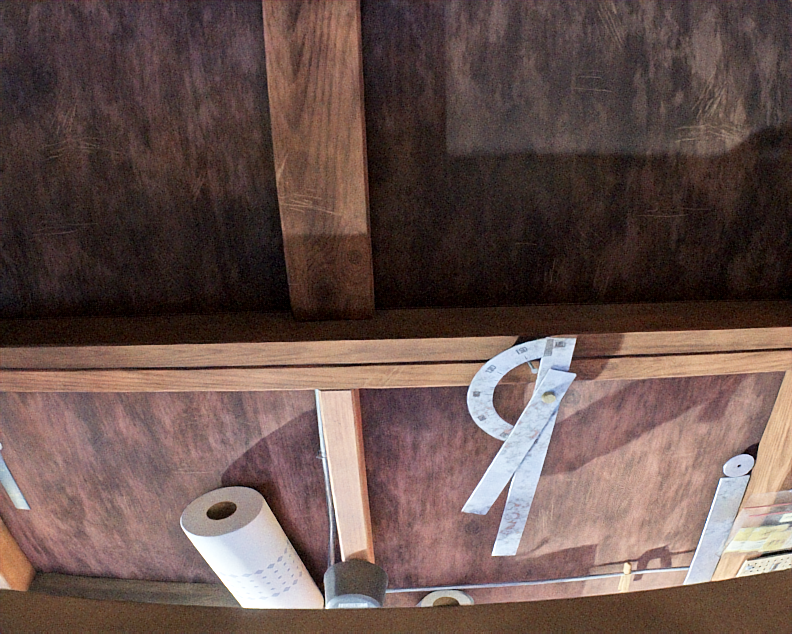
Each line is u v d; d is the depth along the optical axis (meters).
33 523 0.936
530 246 0.715
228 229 0.695
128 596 0.966
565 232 0.707
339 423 0.728
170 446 0.850
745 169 0.671
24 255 0.700
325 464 0.790
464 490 0.904
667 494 0.928
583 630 0.300
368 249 0.673
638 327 0.683
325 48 0.565
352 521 0.813
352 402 0.714
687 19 0.583
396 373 0.693
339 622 0.312
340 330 0.692
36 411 0.817
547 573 1.017
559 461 0.882
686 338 0.683
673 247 0.719
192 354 0.676
